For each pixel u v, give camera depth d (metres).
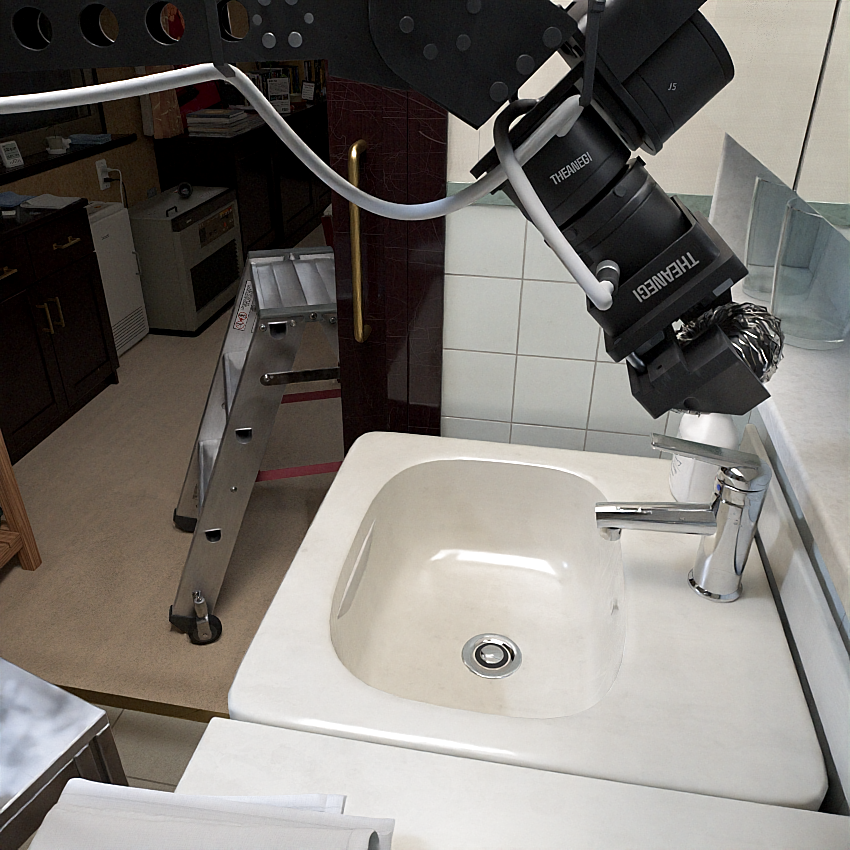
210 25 0.308
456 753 0.568
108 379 2.843
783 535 0.721
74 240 2.434
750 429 0.880
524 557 0.957
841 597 0.346
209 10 0.305
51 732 0.633
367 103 0.882
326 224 2.585
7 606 1.816
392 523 0.915
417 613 0.885
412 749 0.570
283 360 1.472
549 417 0.995
